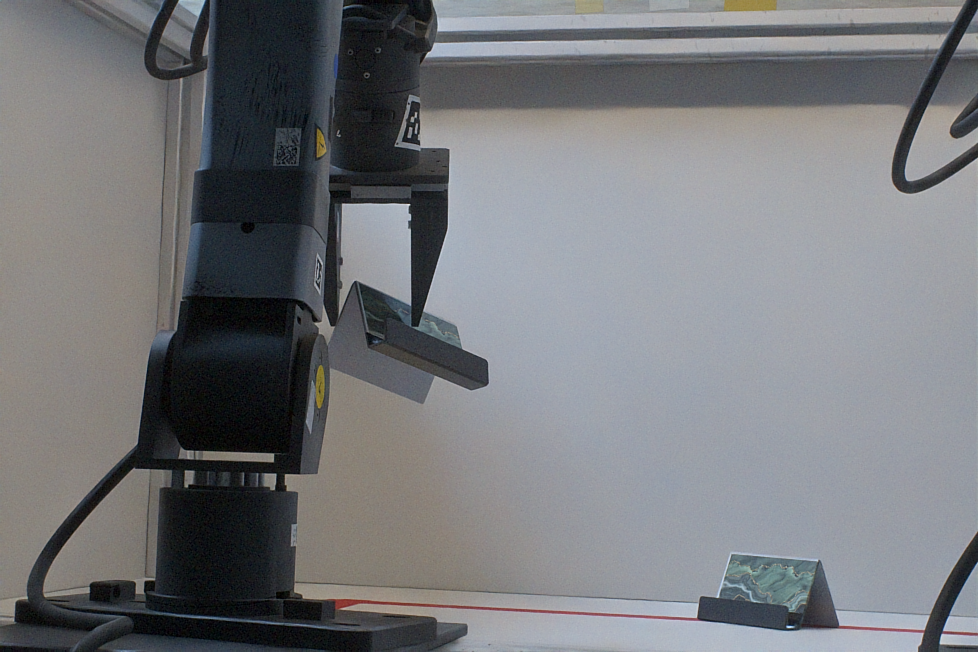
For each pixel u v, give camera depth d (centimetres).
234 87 84.7
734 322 163.7
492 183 169.8
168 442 82.1
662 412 164.6
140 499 169.0
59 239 151.1
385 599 154.9
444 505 168.4
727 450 163.0
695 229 165.2
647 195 166.4
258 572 78.3
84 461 156.7
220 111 84.6
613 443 165.4
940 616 72.8
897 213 161.3
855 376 161.0
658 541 163.8
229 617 76.7
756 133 164.6
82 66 154.9
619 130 167.5
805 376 162.0
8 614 90.5
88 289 156.9
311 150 83.8
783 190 163.7
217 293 81.4
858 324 161.3
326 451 171.4
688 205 165.5
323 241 85.4
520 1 186.5
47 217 148.9
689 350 164.5
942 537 158.3
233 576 77.8
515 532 166.7
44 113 148.0
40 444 148.4
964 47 157.2
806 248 162.8
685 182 165.7
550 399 167.0
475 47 167.0
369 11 112.1
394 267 171.3
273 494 78.9
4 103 141.1
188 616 77.1
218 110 84.6
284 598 80.1
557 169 168.5
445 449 168.8
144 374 169.3
